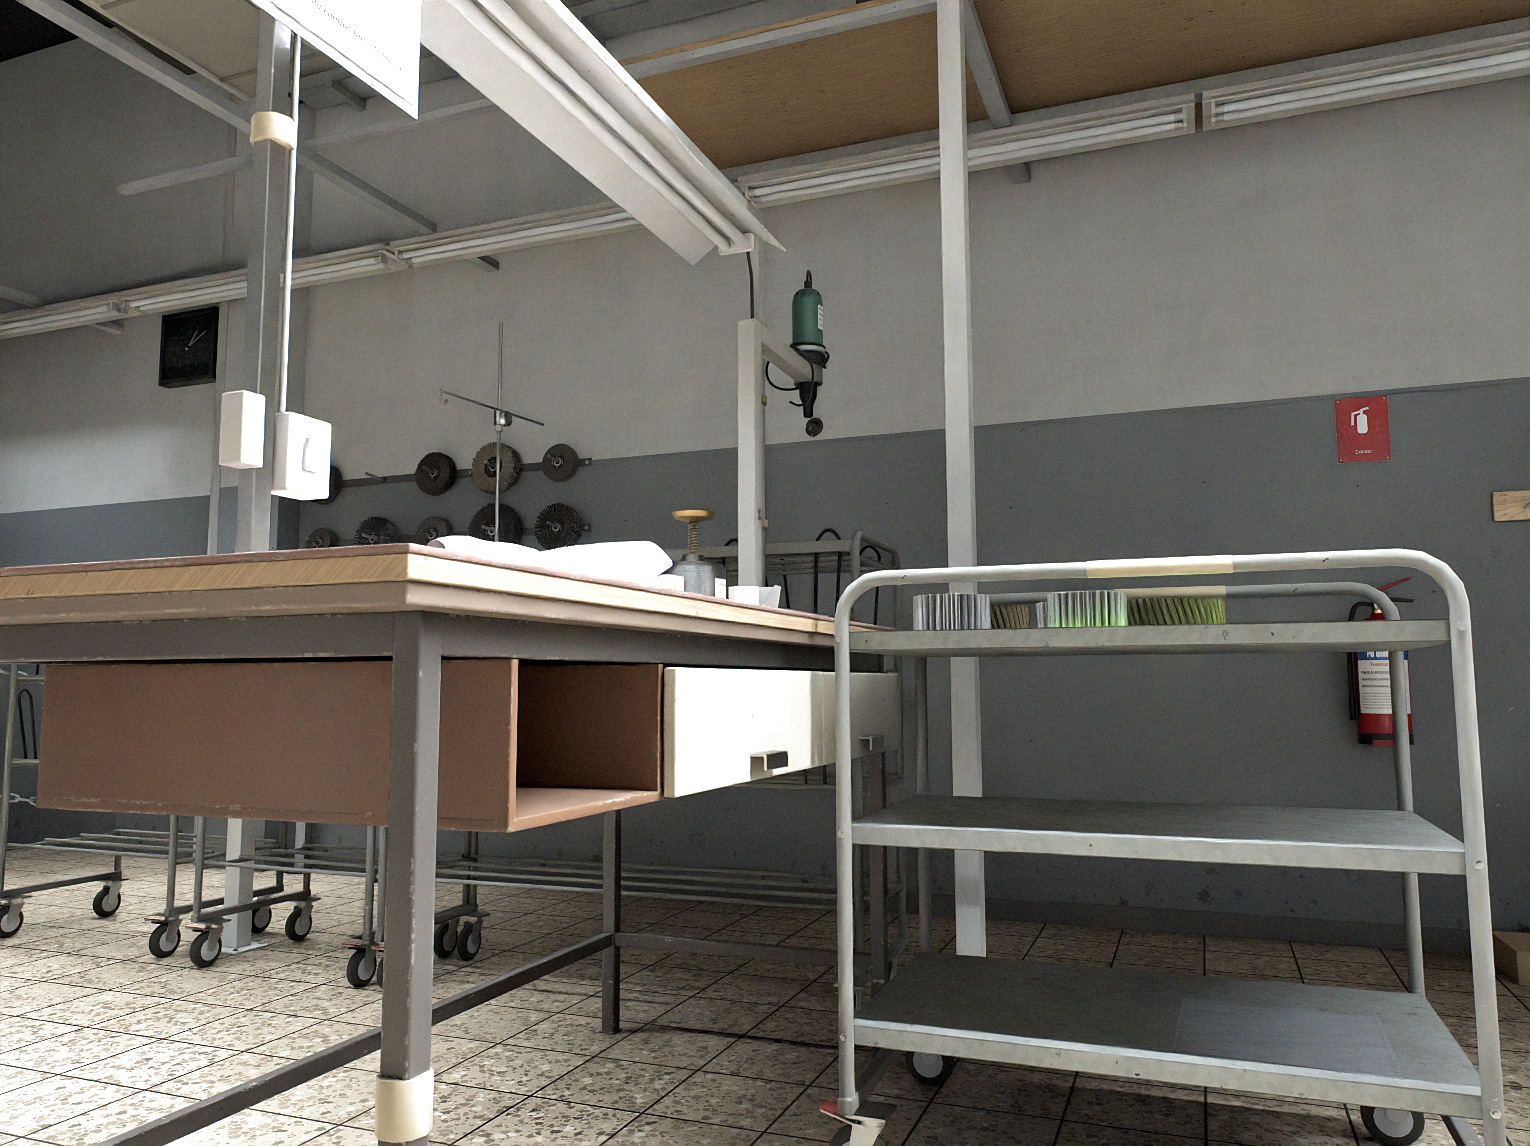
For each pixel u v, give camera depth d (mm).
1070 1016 1833
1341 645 1690
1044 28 3190
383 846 2984
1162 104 3365
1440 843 1587
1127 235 3869
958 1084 2242
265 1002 2843
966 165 2815
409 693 995
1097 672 3768
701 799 4259
